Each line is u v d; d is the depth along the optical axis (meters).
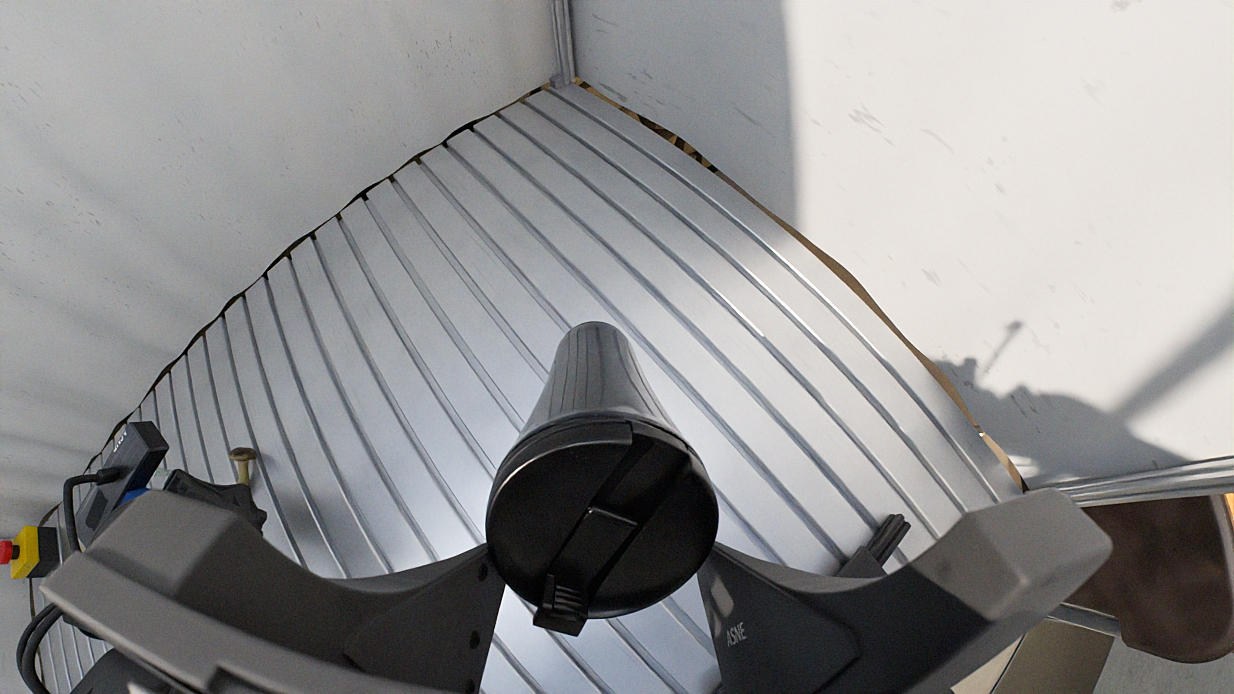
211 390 0.404
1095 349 0.187
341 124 0.412
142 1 0.155
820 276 0.424
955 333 0.327
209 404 0.395
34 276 0.202
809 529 0.325
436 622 0.071
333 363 0.409
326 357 0.425
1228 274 0.086
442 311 0.428
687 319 0.411
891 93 0.245
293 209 0.445
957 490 0.321
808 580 0.069
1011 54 0.147
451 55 0.444
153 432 0.193
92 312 0.280
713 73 0.386
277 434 0.378
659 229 0.454
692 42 0.378
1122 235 0.140
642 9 0.385
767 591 0.072
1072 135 0.139
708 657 0.287
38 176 0.167
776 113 0.355
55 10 0.112
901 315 0.381
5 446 0.233
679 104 0.471
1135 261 0.138
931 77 0.207
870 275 0.398
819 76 0.285
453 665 0.075
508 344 0.407
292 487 0.355
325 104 0.376
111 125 0.200
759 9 0.279
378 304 0.435
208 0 0.198
